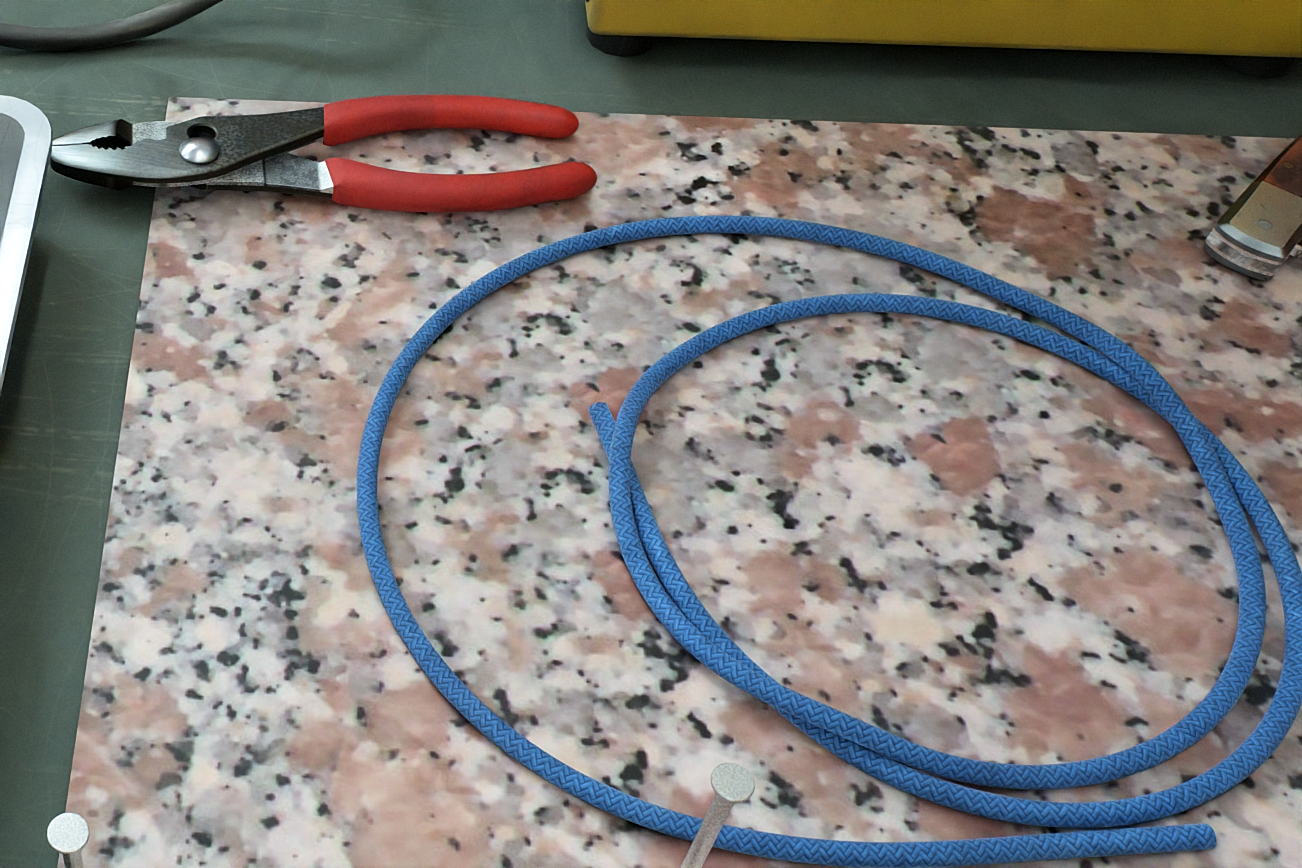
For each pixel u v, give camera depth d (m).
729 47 0.522
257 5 0.546
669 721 0.364
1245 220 0.444
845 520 0.398
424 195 0.466
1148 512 0.397
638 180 0.481
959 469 0.407
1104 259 0.453
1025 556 0.390
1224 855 0.339
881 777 0.350
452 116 0.491
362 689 0.372
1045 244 0.458
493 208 0.469
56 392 0.436
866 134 0.491
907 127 0.492
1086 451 0.410
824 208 0.471
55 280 0.464
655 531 0.392
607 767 0.357
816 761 0.357
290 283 0.458
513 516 0.403
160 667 0.378
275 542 0.400
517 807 0.352
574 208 0.474
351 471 0.414
